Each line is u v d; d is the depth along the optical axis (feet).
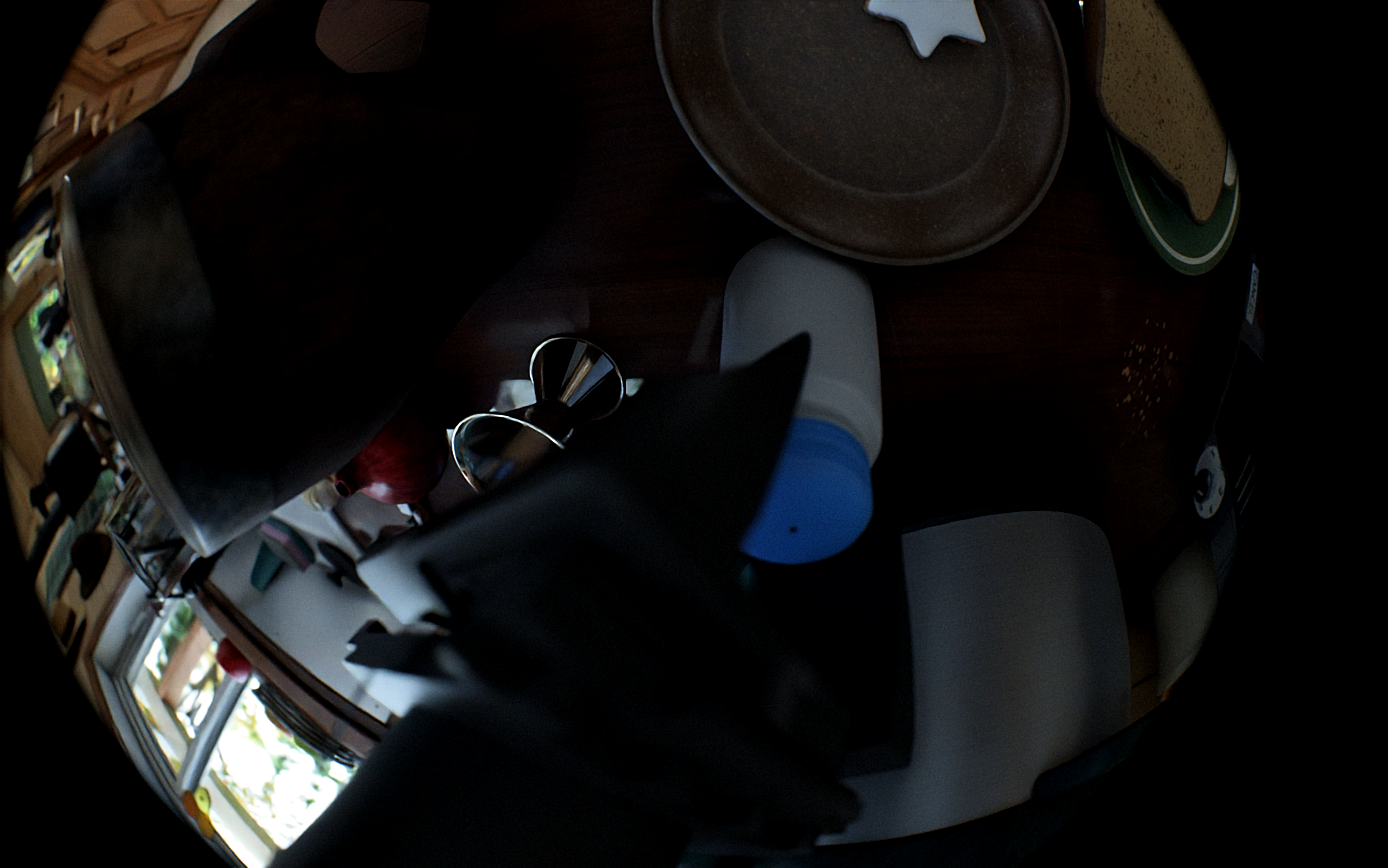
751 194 0.491
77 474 2.528
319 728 1.222
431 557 0.220
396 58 0.563
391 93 0.367
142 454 0.185
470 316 0.796
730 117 0.490
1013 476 0.505
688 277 0.652
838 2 0.385
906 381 0.635
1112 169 0.339
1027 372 0.554
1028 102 0.343
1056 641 0.293
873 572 0.317
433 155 0.389
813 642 0.299
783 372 0.282
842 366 0.383
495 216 0.510
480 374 0.864
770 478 0.212
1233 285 0.211
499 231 0.532
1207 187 0.167
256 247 0.212
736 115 0.492
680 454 0.166
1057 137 0.321
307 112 0.241
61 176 3.625
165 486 0.182
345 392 0.303
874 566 0.321
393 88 0.378
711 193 0.579
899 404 0.659
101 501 2.920
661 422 0.168
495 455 0.699
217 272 0.190
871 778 0.293
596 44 0.504
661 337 0.716
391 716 1.380
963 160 0.437
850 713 0.167
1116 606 0.302
